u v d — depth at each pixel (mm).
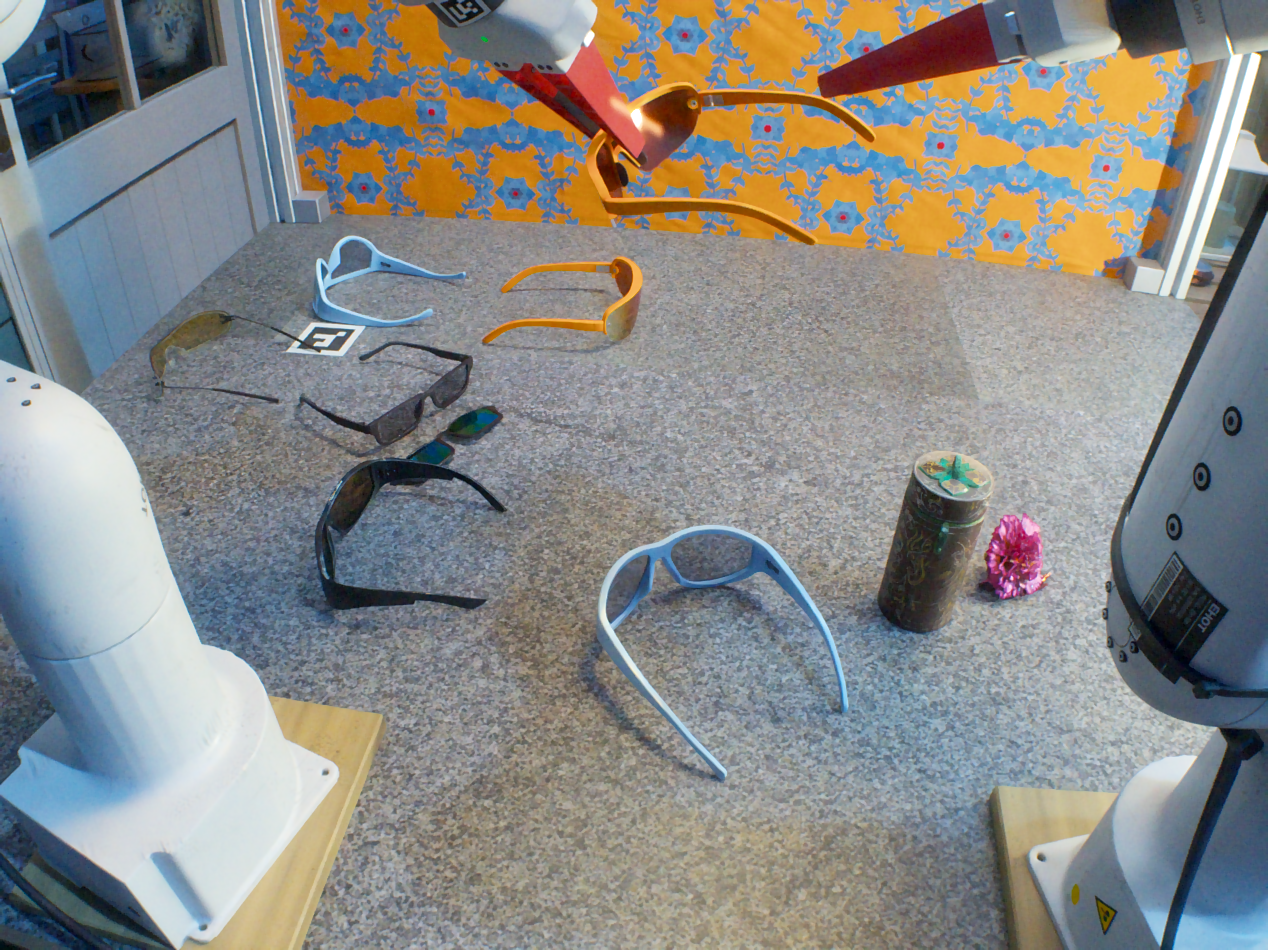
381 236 1182
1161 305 1086
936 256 1167
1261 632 236
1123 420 866
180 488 752
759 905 476
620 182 612
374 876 483
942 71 438
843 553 704
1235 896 356
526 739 562
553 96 560
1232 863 350
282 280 1076
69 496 320
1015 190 1096
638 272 979
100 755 401
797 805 527
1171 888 381
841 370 924
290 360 923
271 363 918
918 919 467
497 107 1128
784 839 508
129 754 401
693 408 861
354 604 626
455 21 470
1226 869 354
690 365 924
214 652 493
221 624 630
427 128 1156
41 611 337
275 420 835
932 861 495
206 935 429
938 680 603
